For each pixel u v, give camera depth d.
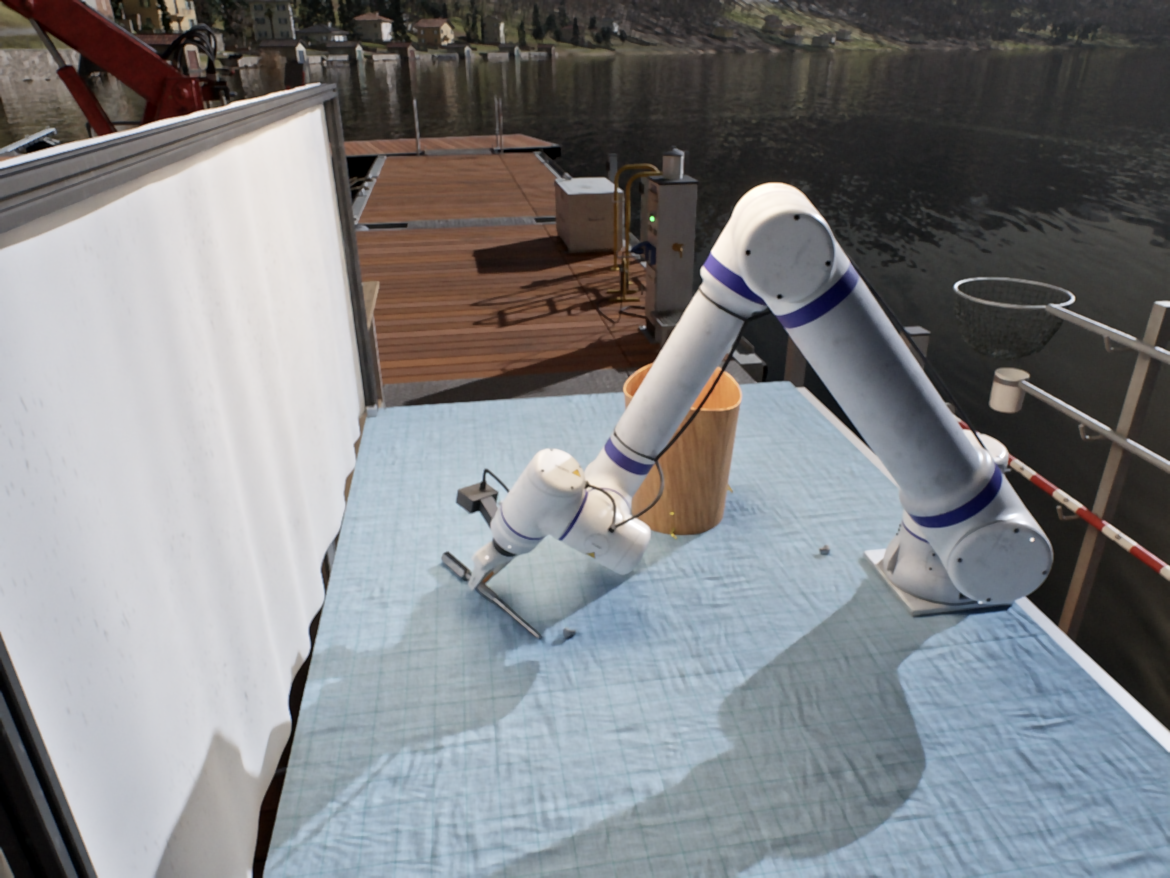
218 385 1.093
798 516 1.852
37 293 0.627
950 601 1.530
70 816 0.540
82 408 0.687
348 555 1.720
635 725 1.283
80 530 0.655
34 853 0.525
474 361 5.118
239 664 1.081
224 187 1.162
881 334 1.203
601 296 6.447
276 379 1.351
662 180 5.063
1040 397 2.425
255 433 1.219
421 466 2.086
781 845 1.088
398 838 1.101
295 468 1.433
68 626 0.638
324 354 1.854
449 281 6.903
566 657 1.427
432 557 1.711
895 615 1.527
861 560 1.692
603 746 1.244
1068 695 1.336
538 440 2.221
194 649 0.928
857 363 1.207
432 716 1.303
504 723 1.288
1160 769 1.199
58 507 0.626
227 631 1.045
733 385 1.787
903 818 1.125
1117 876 1.045
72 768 0.647
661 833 1.106
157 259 0.878
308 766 1.213
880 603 1.560
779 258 1.138
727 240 1.322
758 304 1.342
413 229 8.908
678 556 1.709
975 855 1.073
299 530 1.459
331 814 1.137
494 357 5.182
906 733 1.264
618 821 1.123
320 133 2.021
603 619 1.522
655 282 5.268
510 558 1.543
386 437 2.244
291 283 1.535
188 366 0.945
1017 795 1.158
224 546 1.034
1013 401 2.549
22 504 0.588
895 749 1.236
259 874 1.936
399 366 5.045
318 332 1.811
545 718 1.297
